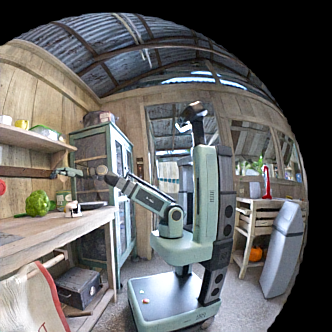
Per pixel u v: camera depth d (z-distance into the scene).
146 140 1.677
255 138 1.291
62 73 1.055
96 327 0.843
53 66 0.917
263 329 0.274
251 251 1.065
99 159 1.172
